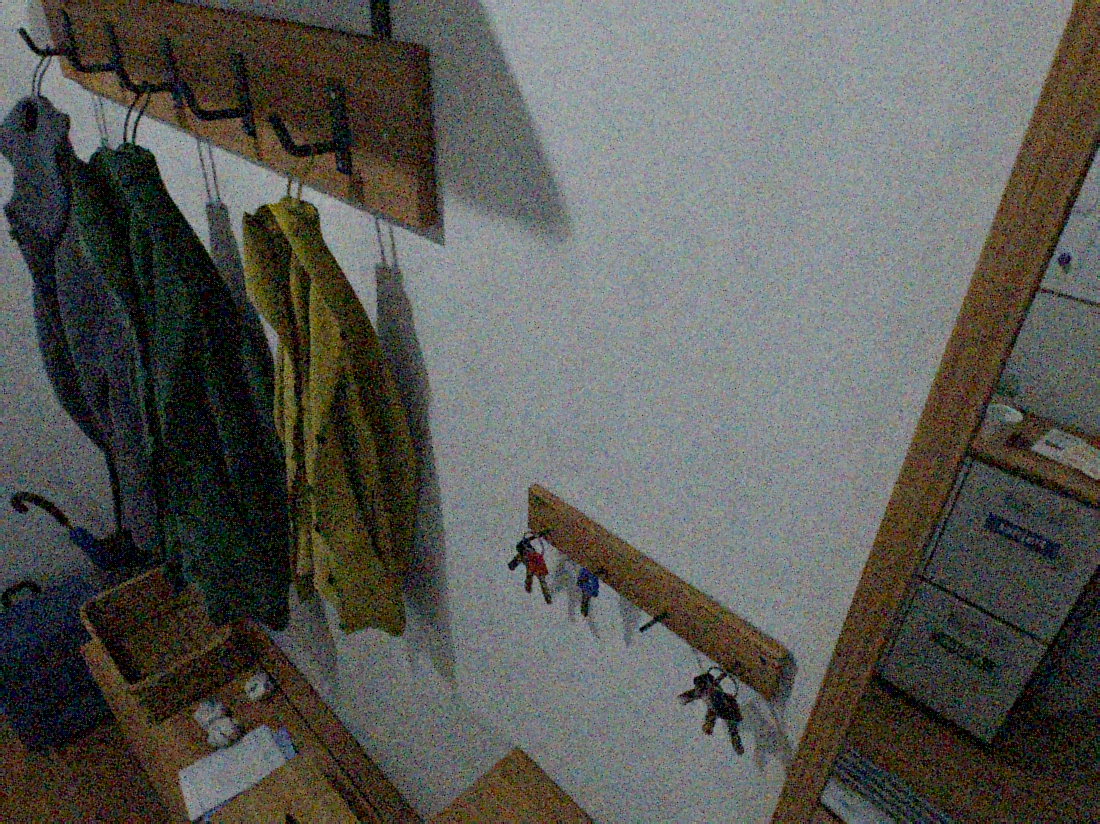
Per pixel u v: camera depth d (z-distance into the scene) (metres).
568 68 0.472
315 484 0.753
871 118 0.353
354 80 0.611
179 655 1.595
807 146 0.380
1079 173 0.289
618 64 0.444
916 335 0.375
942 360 0.353
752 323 0.443
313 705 1.512
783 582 0.501
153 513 1.366
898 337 0.382
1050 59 0.297
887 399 0.399
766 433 0.466
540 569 0.651
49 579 1.919
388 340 0.772
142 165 0.860
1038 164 0.297
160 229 0.881
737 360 0.461
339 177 0.685
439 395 0.738
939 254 0.353
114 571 1.806
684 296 0.473
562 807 0.846
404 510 0.858
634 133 0.454
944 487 0.375
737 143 0.408
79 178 0.861
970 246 0.342
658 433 0.535
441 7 0.535
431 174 0.608
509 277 0.592
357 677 1.294
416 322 0.719
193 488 1.051
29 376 1.690
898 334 0.382
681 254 0.462
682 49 0.411
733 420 0.481
